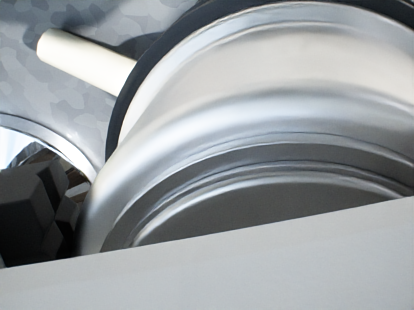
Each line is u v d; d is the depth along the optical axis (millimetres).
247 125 74
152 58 118
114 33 372
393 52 97
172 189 77
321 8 105
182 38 115
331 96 72
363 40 98
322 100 72
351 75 77
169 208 76
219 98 76
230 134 75
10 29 386
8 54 402
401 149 72
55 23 375
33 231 85
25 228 85
